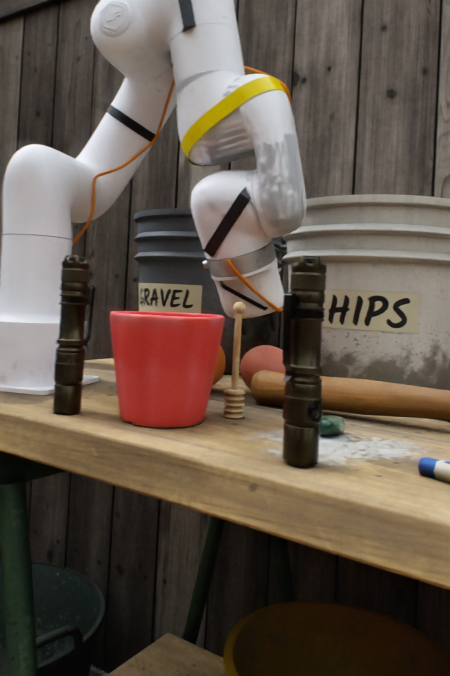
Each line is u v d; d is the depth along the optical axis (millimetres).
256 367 682
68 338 543
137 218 928
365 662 728
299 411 409
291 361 417
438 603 964
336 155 1103
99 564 1393
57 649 1285
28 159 678
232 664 613
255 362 685
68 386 541
